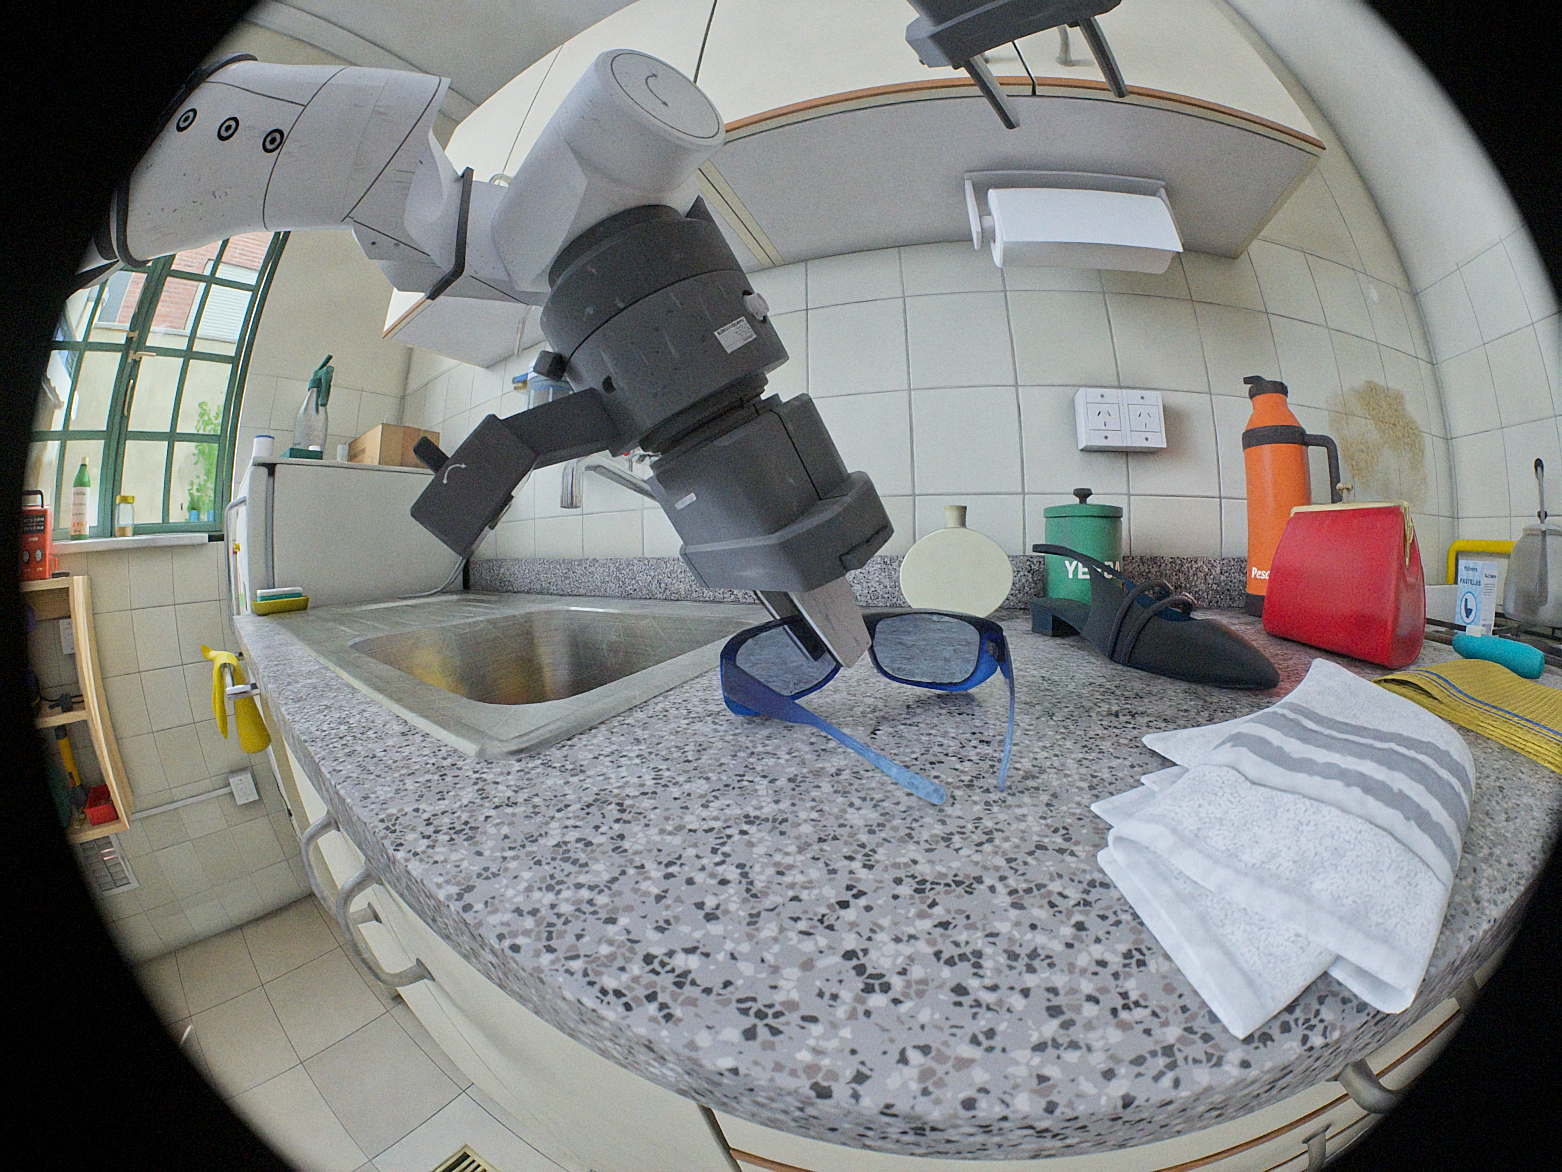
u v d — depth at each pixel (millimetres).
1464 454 221
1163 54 190
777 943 79
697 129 118
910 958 73
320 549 552
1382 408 340
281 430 670
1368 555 174
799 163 416
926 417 605
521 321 482
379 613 509
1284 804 62
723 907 91
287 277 550
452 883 79
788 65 327
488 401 896
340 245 683
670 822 127
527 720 193
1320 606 223
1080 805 123
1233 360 450
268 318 537
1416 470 315
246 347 523
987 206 443
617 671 582
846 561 162
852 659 222
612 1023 55
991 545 472
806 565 163
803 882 101
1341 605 199
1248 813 69
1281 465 342
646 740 189
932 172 421
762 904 92
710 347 144
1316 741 73
